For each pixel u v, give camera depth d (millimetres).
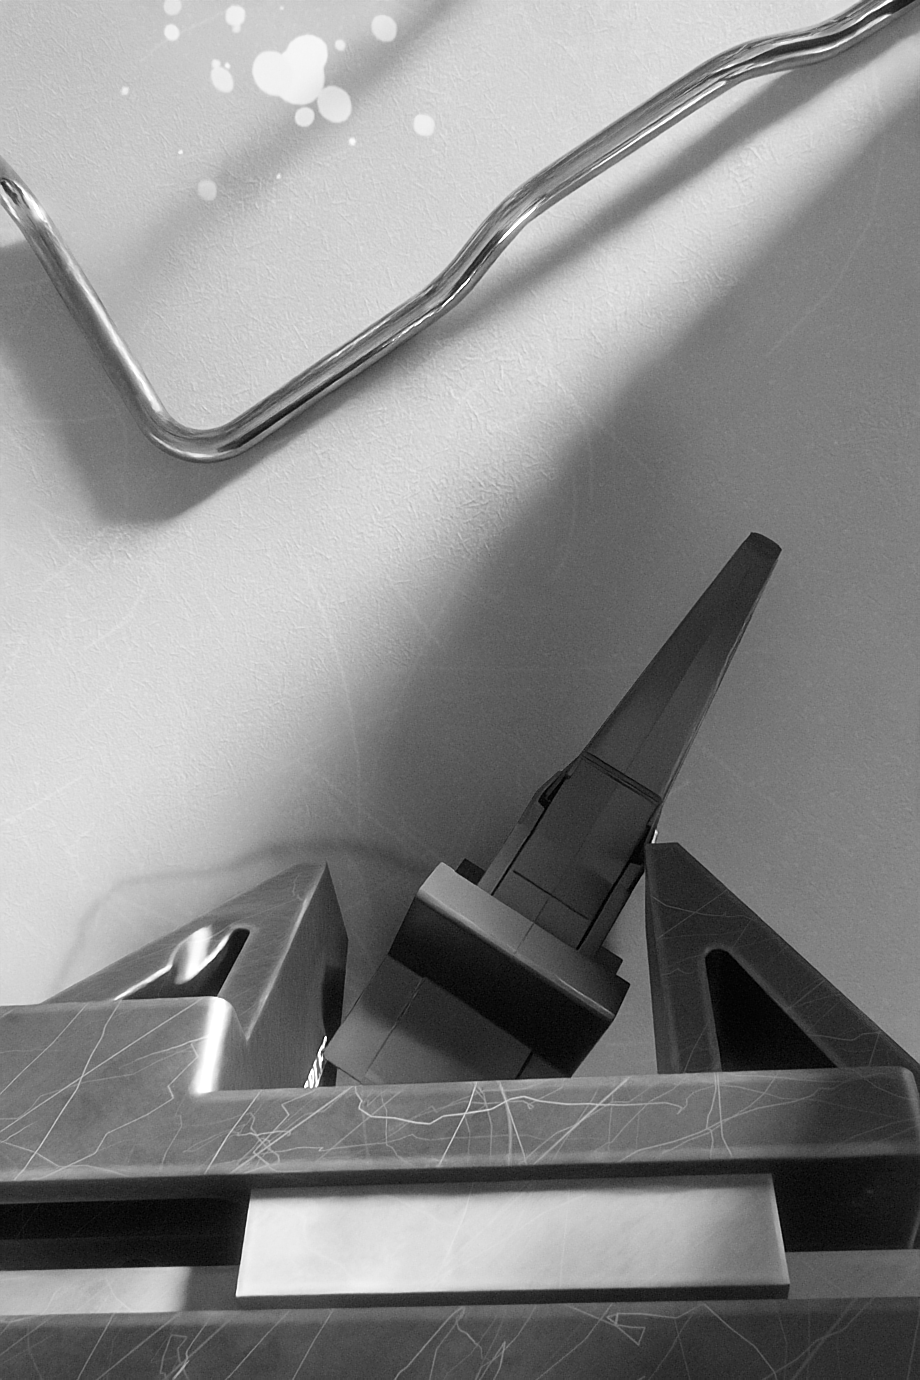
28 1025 107
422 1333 85
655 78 176
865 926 165
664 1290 89
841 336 170
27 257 189
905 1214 97
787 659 169
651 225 175
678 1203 92
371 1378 84
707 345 173
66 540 185
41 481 186
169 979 129
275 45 185
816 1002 130
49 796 183
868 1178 93
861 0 168
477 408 177
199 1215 104
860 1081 95
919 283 169
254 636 180
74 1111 101
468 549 176
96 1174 97
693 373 173
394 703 176
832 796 167
